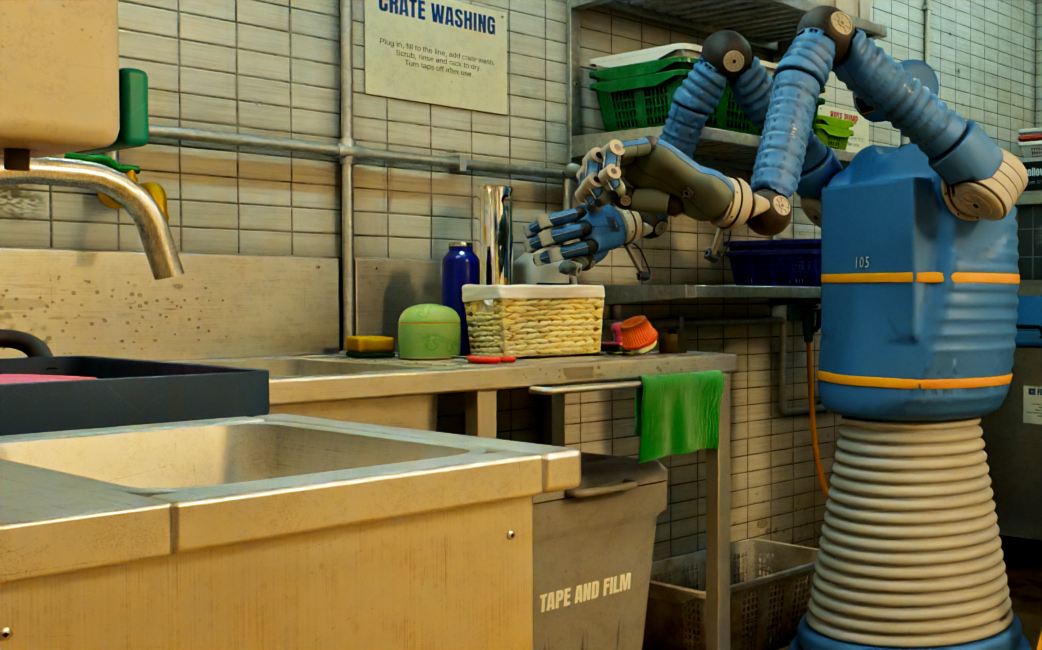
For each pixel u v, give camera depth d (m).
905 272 2.400
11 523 0.582
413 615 0.783
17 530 0.583
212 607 0.678
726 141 2.724
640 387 2.197
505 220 2.489
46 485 0.694
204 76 2.167
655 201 1.854
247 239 2.235
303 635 0.722
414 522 0.783
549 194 2.810
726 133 2.723
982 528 2.493
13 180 0.753
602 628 2.339
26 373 1.397
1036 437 3.960
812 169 2.687
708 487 2.471
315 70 2.338
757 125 2.603
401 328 2.194
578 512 2.243
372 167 2.440
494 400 2.002
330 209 2.368
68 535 0.601
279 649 0.710
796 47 2.095
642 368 2.262
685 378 2.278
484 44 2.650
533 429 2.783
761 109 2.565
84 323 1.996
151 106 2.095
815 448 3.543
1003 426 4.033
